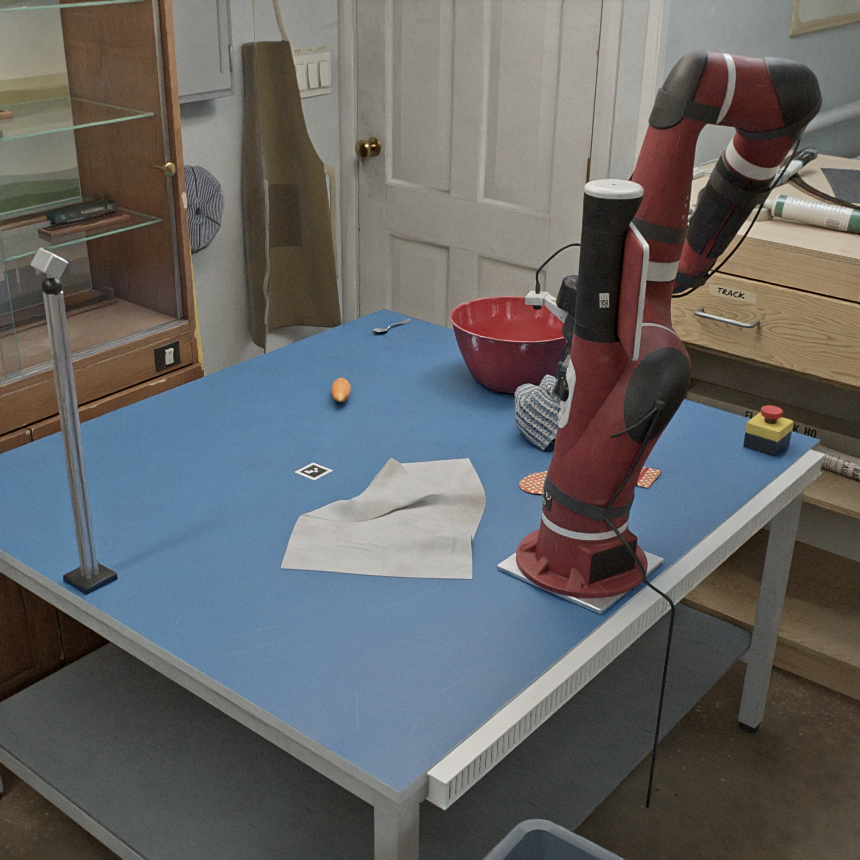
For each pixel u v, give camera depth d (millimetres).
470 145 3108
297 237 3272
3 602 2416
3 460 2152
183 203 2505
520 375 2396
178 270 2572
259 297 3168
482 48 2981
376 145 3305
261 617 1710
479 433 2292
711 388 2955
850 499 2540
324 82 3238
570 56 2830
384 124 3269
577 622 1713
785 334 2433
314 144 3300
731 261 2472
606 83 2776
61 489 2055
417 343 2731
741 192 1851
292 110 3085
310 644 1652
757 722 2574
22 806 2345
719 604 2836
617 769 2138
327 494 2055
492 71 2997
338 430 2294
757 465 2187
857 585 2923
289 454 2195
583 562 1756
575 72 2836
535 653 1642
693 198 2715
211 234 2935
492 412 2384
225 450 2205
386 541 1902
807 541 3102
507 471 2147
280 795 2063
